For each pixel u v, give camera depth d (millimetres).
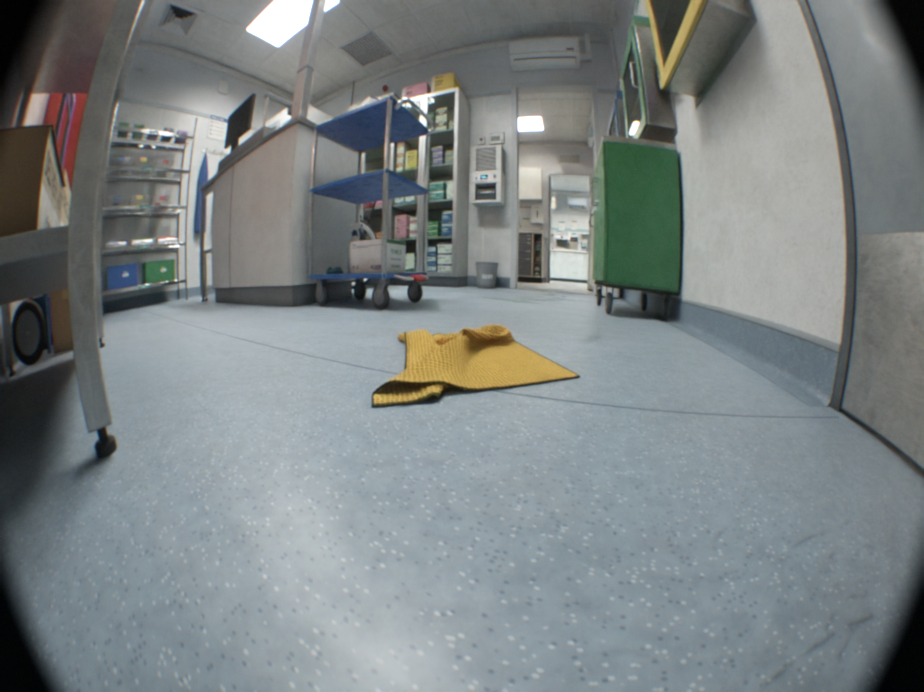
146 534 106
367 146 1649
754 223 574
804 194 319
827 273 269
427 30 2772
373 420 350
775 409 306
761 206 523
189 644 65
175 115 1902
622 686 79
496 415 376
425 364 481
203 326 885
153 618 61
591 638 110
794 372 392
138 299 1890
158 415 258
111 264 1480
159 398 301
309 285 1557
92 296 130
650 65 1123
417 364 482
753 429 270
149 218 1902
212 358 524
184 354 530
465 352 585
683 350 719
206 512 157
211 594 100
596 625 116
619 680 83
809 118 234
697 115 865
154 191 1899
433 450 296
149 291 2032
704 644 80
